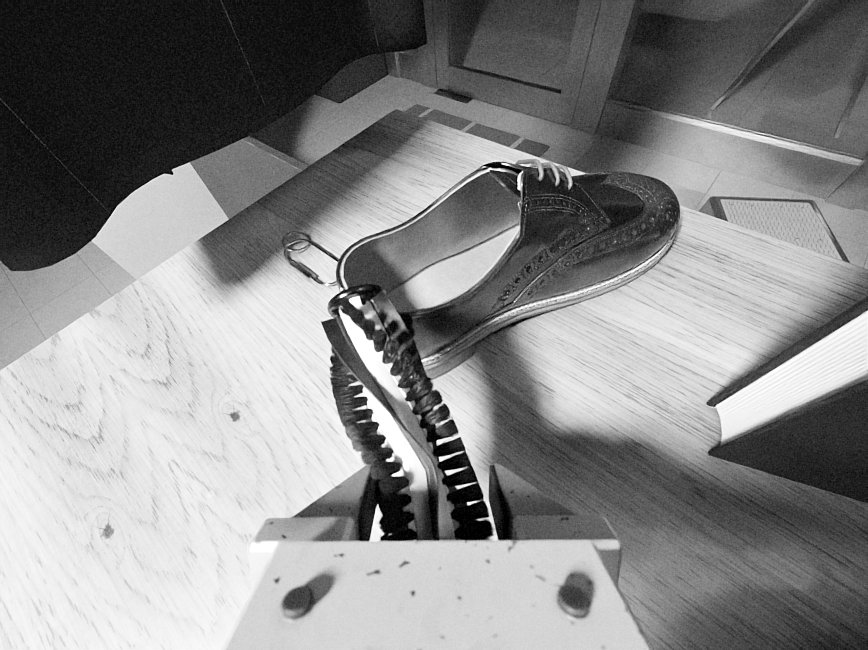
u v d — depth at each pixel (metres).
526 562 0.080
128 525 0.232
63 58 0.197
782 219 1.394
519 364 0.268
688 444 0.226
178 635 0.198
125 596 0.211
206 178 1.202
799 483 0.209
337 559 0.082
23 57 0.187
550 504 0.115
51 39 0.190
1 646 0.203
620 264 0.273
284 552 0.084
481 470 0.230
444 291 0.272
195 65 0.232
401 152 0.438
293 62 0.278
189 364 0.297
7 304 1.703
